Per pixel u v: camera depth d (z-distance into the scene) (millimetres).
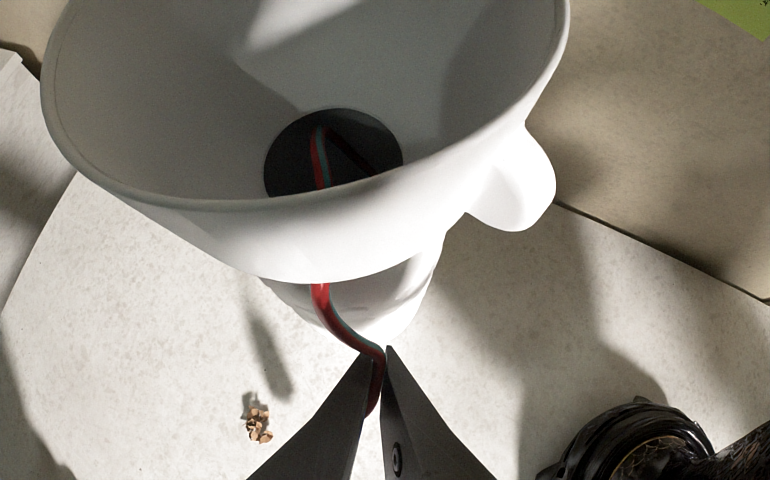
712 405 196
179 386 213
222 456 199
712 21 104
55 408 205
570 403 205
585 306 225
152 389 212
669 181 189
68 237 249
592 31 138
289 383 214
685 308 221
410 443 72
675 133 160
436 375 214
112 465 194
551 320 223
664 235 234
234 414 208
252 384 214
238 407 209
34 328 225
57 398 208
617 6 122
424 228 52
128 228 250
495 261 237
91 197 261
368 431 204
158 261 241
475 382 212
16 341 221
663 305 223
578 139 200
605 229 243
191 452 199
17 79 360
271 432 196
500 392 210
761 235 179
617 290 228
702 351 210
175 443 201
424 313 227
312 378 215
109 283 236
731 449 92
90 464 193
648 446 156
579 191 240
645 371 209
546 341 219
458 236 243
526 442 199
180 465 196
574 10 134
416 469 67
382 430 98
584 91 169
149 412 207
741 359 205
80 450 196
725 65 115
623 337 217
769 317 214
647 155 183
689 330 216
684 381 204
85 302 232
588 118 183
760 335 210
